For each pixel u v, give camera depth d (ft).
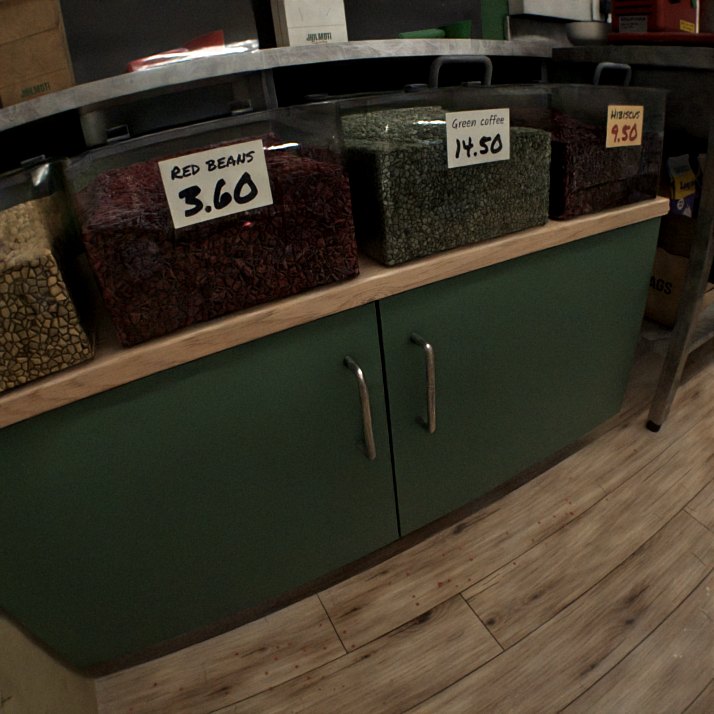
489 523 2.926
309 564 2.296
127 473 1.569
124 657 2.249
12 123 1.572
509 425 2.554
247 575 2.119
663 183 4.072
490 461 2.632
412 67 3.071
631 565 2.464
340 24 2.238
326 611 2.505
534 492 3.094
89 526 1.583
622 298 2.565
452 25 2.380
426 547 2.829
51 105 1.624
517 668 2.071
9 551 1.450
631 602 2.258
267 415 1.750
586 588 2.401
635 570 2.428
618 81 2.759
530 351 2.339
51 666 1.757
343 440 1.996
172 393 1.522
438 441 2.308
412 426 2.163
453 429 2.322
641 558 2.489
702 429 3.328
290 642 2.344
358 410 1.957
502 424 2.514
